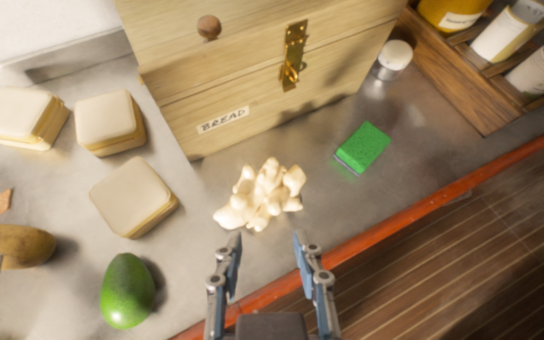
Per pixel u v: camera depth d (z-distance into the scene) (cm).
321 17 31.6
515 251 132.1
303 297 122.6
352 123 51.8
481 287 125.3
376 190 46.3
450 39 50.9
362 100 54.1
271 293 36.0
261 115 45.0
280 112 47.2
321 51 37.4
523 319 120.3
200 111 36.4
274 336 10.9
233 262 22.4
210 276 20.6
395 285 125.1
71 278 40.1
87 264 40.9
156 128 50.9
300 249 24.4
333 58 40.2
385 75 54.7
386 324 118.6
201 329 34.2
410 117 52.5
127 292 33.4
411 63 58.3
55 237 42.5
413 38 55.4
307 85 43.5
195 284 39.9
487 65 48.3
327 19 32.4
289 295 122.9
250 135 49.4
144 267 37.5
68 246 41.9
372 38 40.4
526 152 45.1
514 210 140.4
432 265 128.8
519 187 145.7
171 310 38.5
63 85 54.8
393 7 36.4
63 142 49.4
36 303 38.7
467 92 50.0
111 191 39.8
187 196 45.5
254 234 43.0
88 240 42.3
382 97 54.4
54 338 37.0
